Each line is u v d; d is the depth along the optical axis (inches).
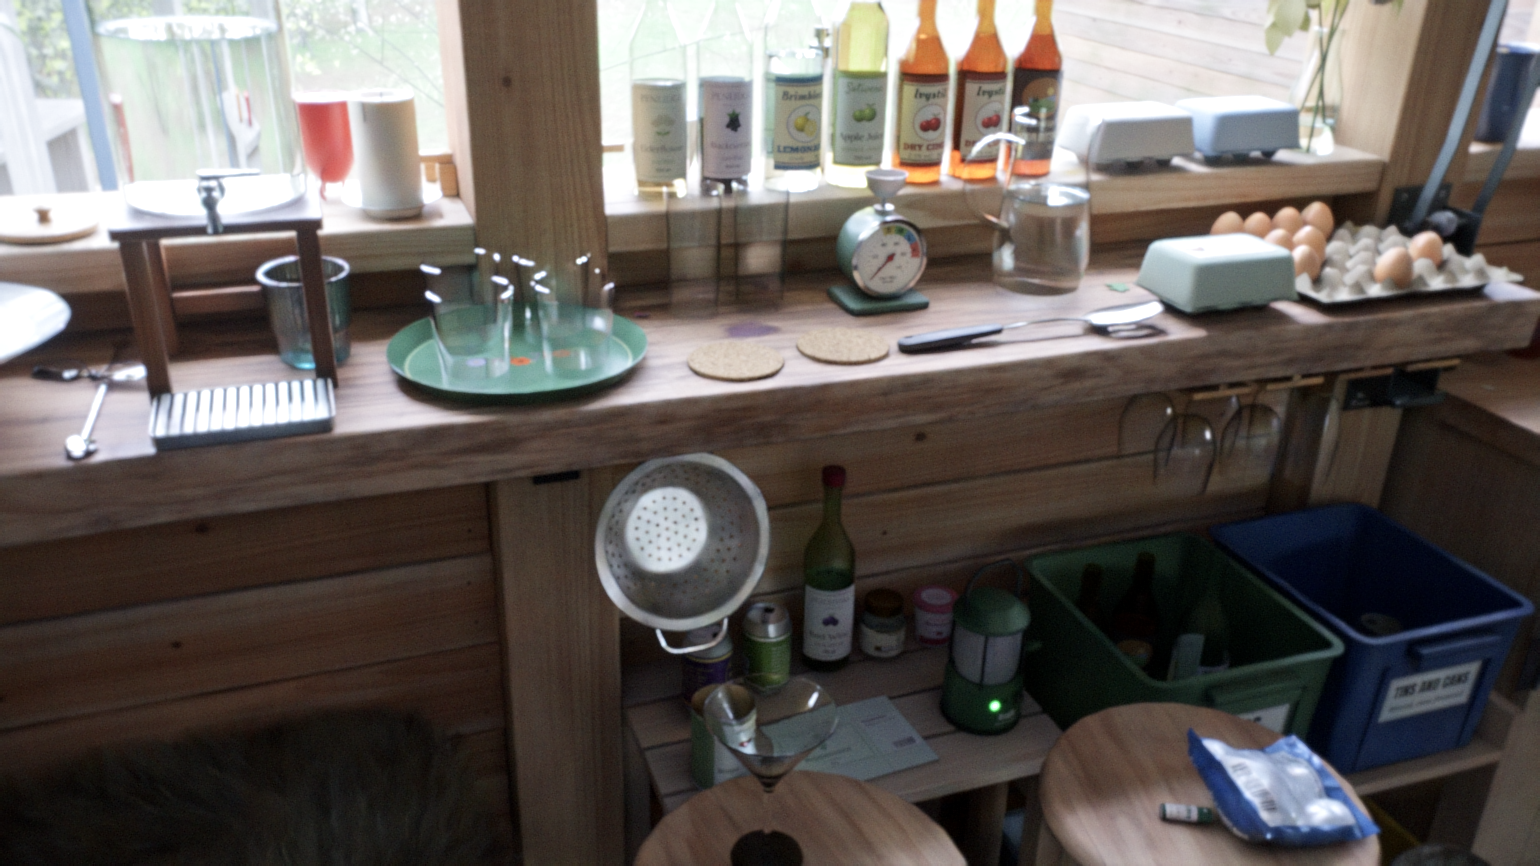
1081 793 50.99
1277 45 67.56
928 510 73.16
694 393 49.04
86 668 59.75
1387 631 73.93
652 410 48.38
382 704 65.98
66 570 57.62
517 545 61.23
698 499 57.82
